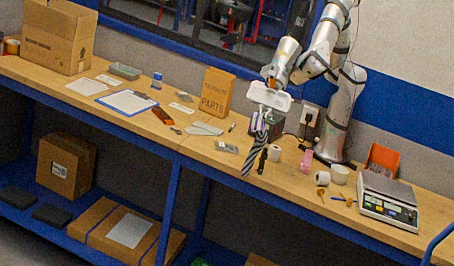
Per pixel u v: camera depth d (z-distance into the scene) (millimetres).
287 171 2523
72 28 2791
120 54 3271
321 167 2677
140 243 2983
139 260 2855
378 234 2232
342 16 2331
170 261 2966
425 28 2632
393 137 2796
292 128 2981
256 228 3190
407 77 2709
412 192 2457
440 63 2641
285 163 2602
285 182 2409
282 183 2391
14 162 3515
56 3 3065
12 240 3107
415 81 2699
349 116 2684
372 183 2427
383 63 2736
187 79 3147
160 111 2714
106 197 3430
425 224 2403
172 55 3149
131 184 3442
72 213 3175
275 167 2528
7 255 2982
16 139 3611
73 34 3071
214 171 2468
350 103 2652
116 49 3274
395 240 2212
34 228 2953
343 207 2337
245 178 2395
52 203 3212
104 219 3098
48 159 3296
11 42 2949
